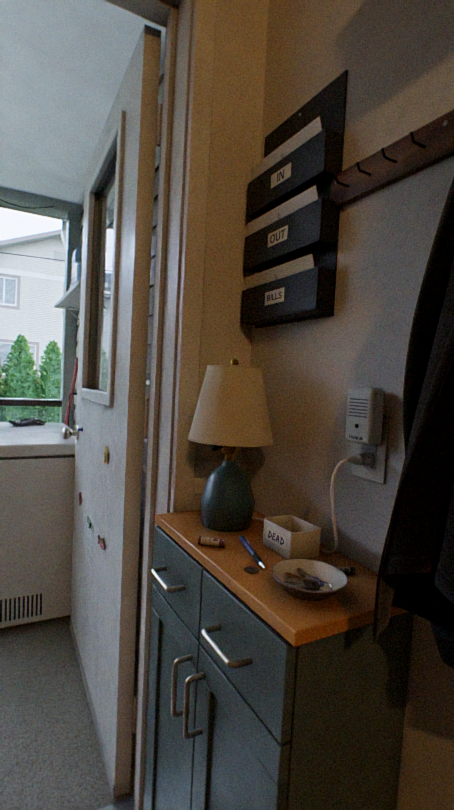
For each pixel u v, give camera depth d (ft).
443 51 2.031
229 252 3.360
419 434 1.435
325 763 1.860
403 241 2.223
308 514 2.840
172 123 3.333
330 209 2.598
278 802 1.754
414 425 1.493
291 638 1.709
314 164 2.628
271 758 1.791
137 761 3.642
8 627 6.394
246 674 1.977
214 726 2.287
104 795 3.856
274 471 3.186
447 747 1.944
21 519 6.166
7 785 3.892
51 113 6.681
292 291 2.799
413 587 1.624
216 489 2.829
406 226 2.208
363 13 2.486
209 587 2.321
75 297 7.649
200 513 3.185
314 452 2.801
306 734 1.794
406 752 2.133
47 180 9.022
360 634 1.906
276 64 3.263
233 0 3.230
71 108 6.535
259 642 1.890
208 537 2.559
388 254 2.307
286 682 1.728
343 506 2.563
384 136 2.341
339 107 2.635
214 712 2.290
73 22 4.908
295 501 2.962
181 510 3.236
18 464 6.100
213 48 3.104
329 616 1.820
